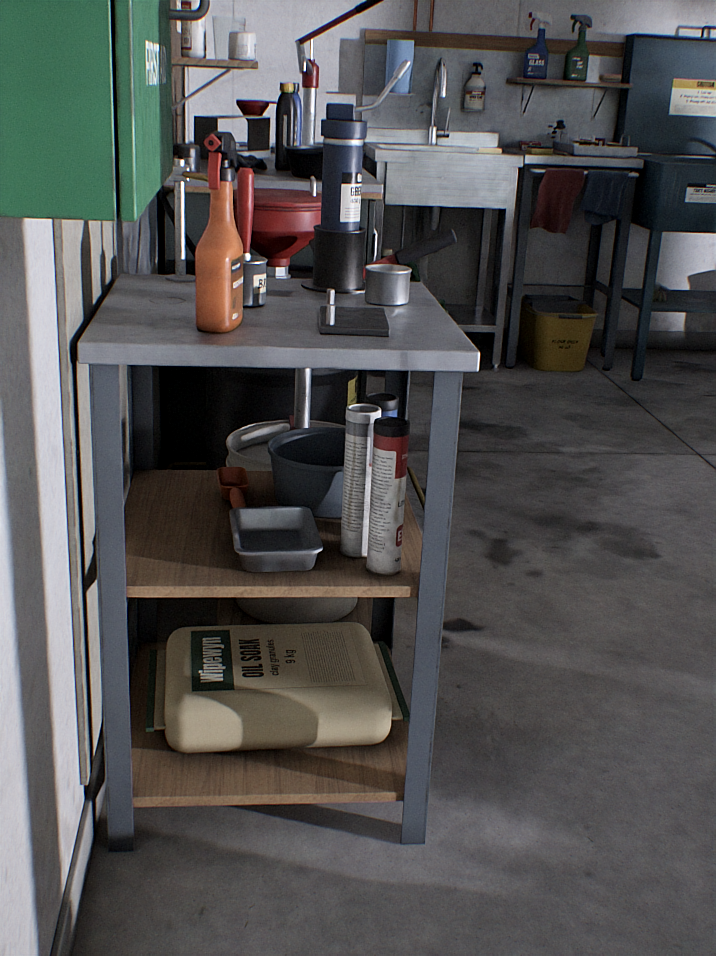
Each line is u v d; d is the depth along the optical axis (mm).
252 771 1783
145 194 824
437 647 1658
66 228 1409
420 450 3683
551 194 4461
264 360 1469
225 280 1493
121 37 721
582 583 2751
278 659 1917
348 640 1993
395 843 1781
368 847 1769
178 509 1866
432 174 4409
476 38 4713
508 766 1997
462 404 4230
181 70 3732
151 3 858
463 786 1934
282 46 4669
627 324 5243
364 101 4757
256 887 1670
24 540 1218
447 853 1764
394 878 1703
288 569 1646
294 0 4611
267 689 1823
